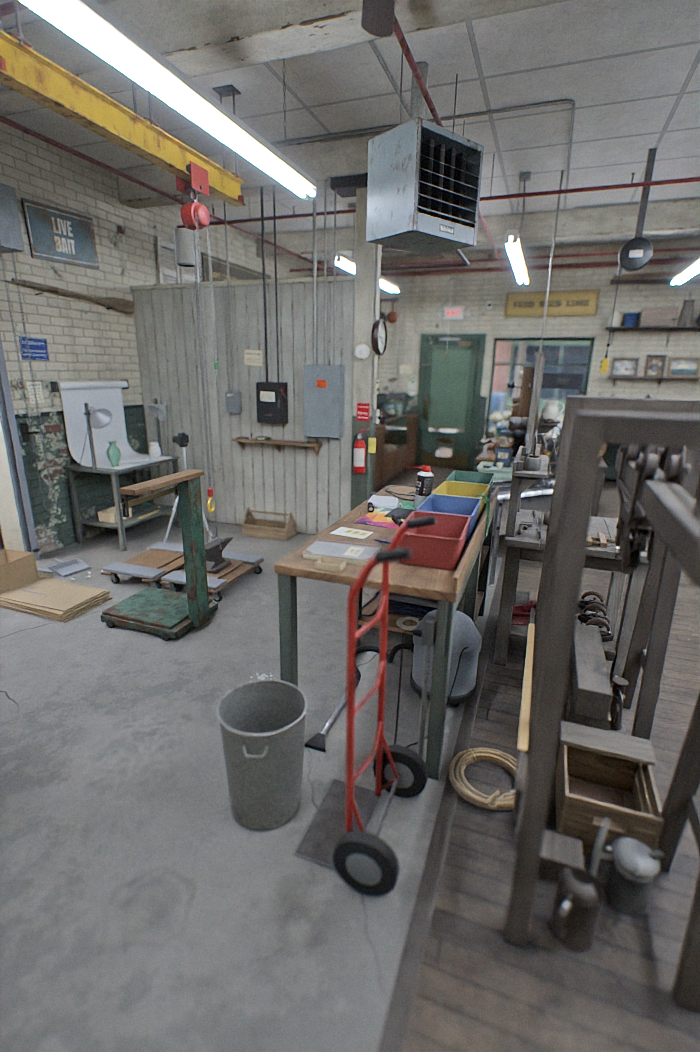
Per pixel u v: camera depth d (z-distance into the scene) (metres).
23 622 3.413
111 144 4.336
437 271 7.925
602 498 7.044
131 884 1.703
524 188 4.852
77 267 4.617
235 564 4.114
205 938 1.546
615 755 1.963
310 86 3.393
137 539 5.076
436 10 2.235
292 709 2.042
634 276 7.331
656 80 3.257
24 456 4.360
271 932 1.565
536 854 1.473
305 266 8.687
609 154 4.372
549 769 1.420
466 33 2.834
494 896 1.683
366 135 4.044
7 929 1.561
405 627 3.026
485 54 3.019
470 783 2.142
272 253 7.178
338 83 3.351
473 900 1.669
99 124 2.525
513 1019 1.365
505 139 4.121
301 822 1.945
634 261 4.468
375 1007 1.385
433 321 8.506
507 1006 1.392
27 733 2.390
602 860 1.807
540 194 4.350
